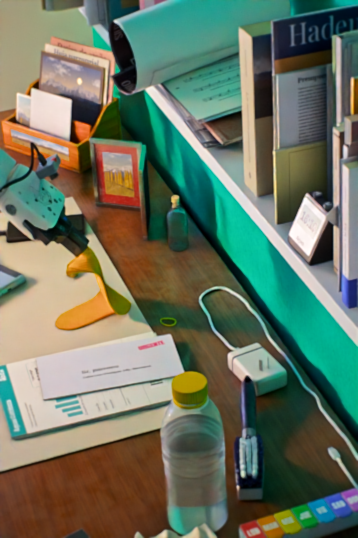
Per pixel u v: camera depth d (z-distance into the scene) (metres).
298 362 2.231
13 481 1.938
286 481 1.896
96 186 2.661
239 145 1.725
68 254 2.511
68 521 1.853
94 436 2.013
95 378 2.131
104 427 2.031
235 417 2.036
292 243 1.478
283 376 2.084
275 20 1.456
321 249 1.438
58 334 2.270
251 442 1.898
